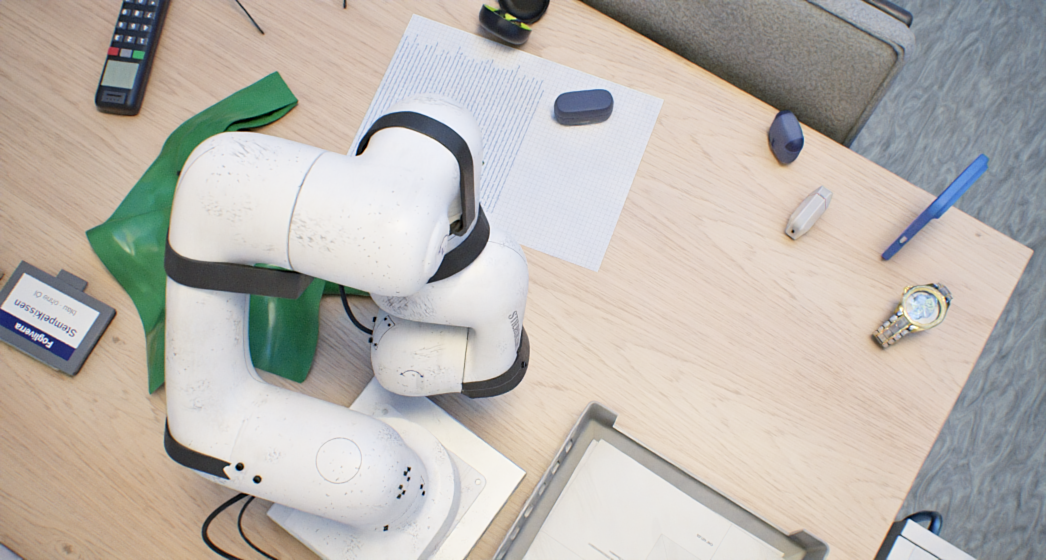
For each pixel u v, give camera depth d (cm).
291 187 62.7
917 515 115.5
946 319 106.1
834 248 108.3
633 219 109.2
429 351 84.6
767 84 113.2
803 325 106.0
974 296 106.8
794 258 108.0
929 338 105.6
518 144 111.6
